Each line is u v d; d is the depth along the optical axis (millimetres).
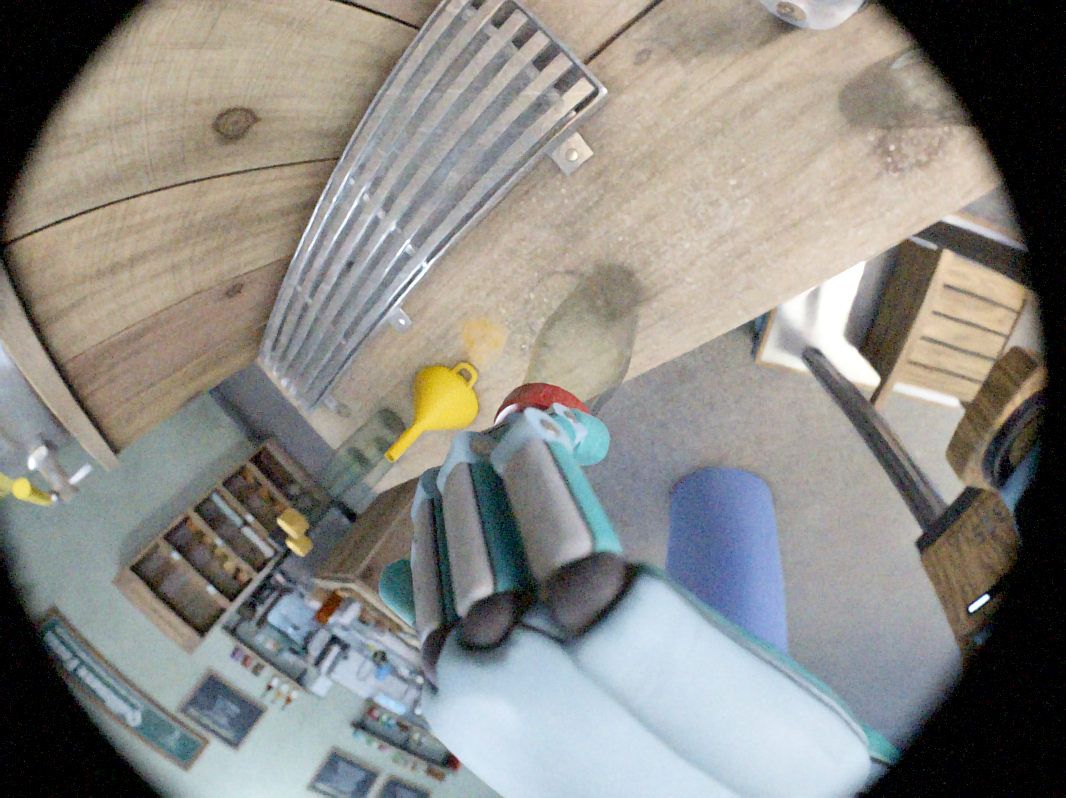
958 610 252
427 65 229
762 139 182
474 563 63
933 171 134
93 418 273
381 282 375
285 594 2727
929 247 488
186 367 391
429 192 296
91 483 2045
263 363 601
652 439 1434
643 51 180
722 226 226
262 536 2739
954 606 261
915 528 1076
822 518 1277
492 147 254
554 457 68
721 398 1210
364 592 1353
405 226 325
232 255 301
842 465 1118
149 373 323
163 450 2625
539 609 54
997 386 191
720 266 242
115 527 2082
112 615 1779
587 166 241
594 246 274
